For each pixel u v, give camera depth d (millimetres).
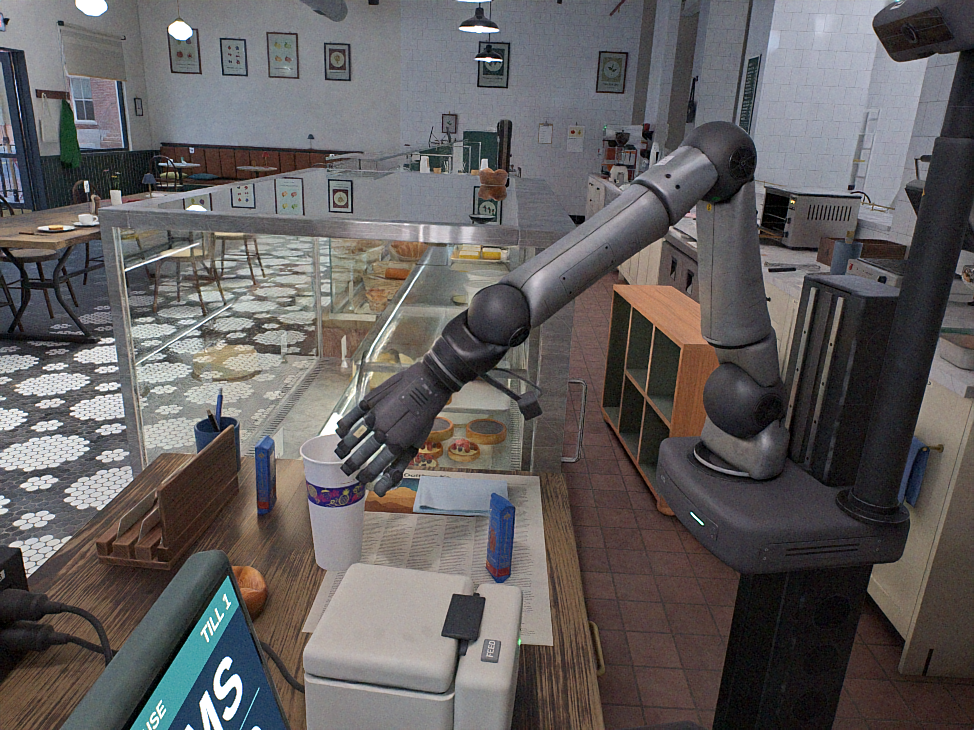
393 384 804
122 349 1221
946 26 699
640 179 852
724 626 2250
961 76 767
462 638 643
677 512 1035
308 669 624
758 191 5567
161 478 1152
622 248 827
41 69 8899
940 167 793
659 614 2293
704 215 931
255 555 961
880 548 934
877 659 2137
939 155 793
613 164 9246
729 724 1284
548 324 1186
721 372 1011
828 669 1125
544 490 1171
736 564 916
